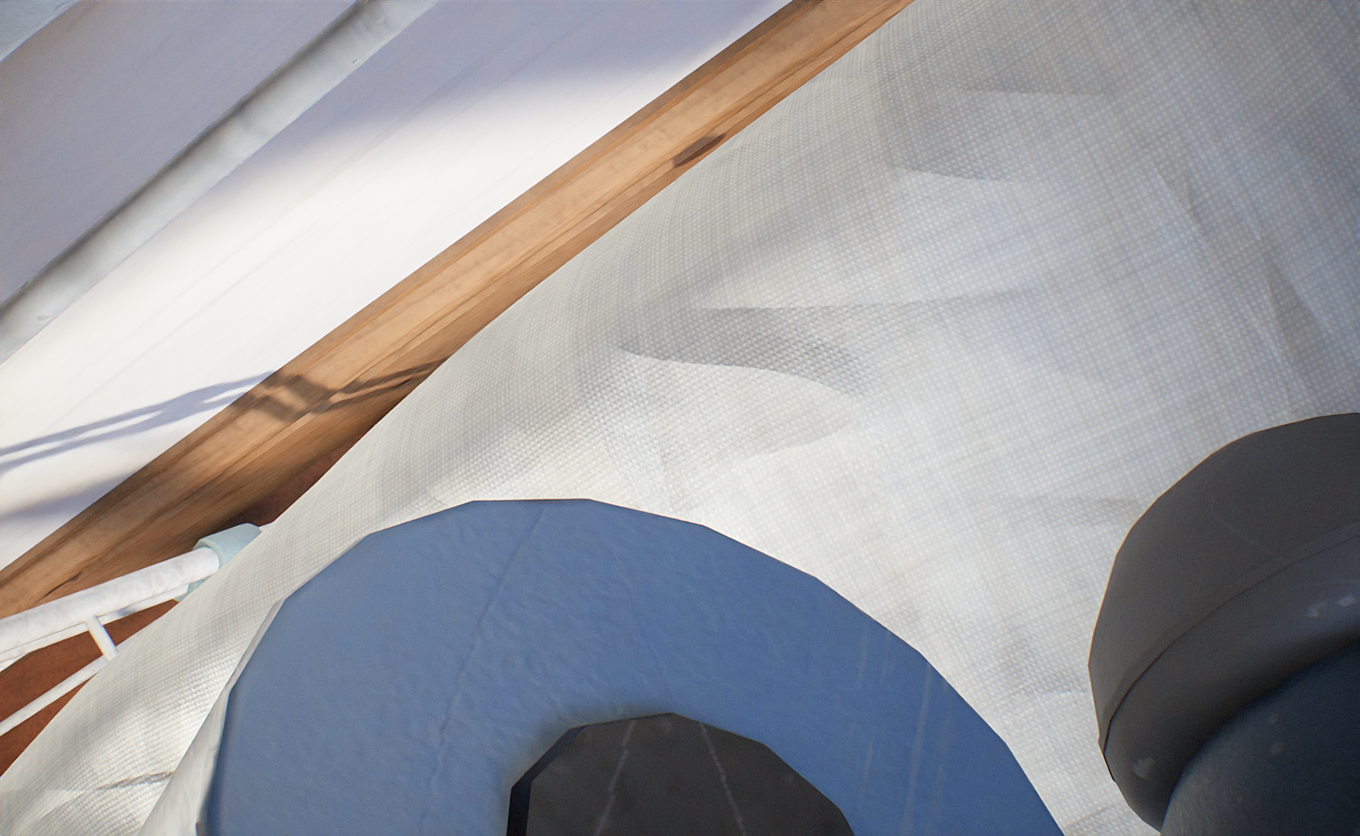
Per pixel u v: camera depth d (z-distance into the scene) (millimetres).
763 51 1149
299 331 1238
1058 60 330
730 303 358
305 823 54
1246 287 320
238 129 311
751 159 369
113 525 1393
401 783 56
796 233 353
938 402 343
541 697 59
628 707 60
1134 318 326
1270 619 108
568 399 375
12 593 1440
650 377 366
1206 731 111
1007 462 340
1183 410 326
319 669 57
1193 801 109
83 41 701
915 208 340
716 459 362
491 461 384
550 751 58
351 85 885
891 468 349
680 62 1125
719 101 1167
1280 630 108
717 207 368
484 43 926
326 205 1029
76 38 696
